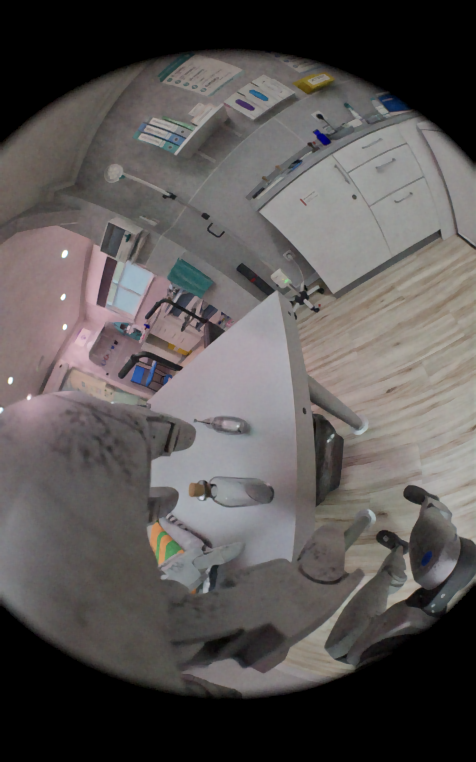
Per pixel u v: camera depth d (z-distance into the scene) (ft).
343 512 2.082
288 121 1.072
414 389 1.928
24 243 1.917
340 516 2.081
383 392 2.398
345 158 1.102
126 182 2.385
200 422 1.157
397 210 1.495
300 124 1.075
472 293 0.960
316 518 2.379
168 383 2.210
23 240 1.809
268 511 0.553
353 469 2.331
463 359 1.204
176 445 0.370
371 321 2.950
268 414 0.767
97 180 2.075
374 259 2.598
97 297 8.731
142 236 3.205
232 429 0.769
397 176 0.899
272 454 0.664
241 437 0.842
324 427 2.009
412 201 1.143
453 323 1.405
